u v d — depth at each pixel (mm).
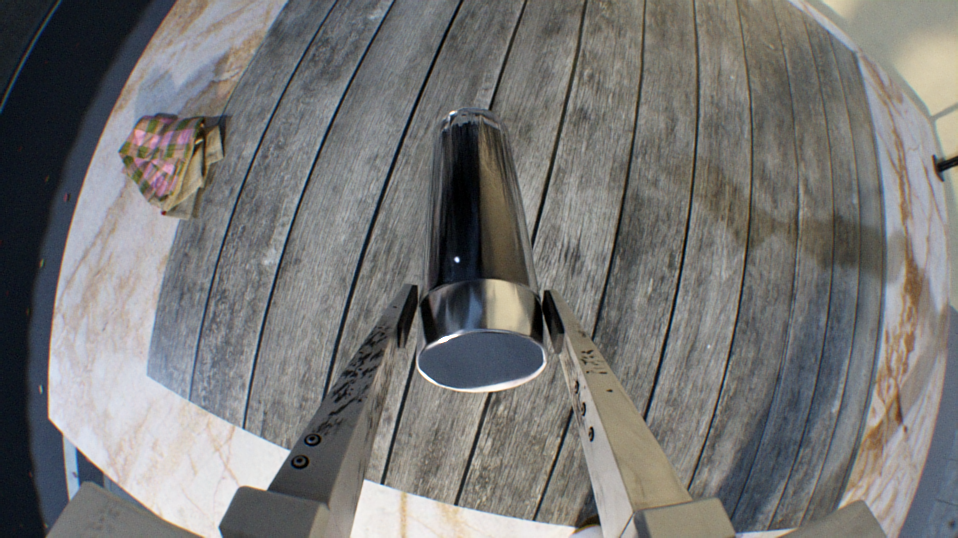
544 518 390
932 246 453
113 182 419
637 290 418
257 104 431
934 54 360
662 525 50
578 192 428
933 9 253
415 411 400
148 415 388
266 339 403
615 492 66
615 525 62
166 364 394
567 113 438
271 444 393
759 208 434
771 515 391
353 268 413
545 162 430
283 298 408
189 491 379
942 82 403
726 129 445
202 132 418
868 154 459
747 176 438
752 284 423
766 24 476
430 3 452
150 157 411
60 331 391
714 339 415
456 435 398
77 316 396
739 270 425
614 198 428
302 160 424
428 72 439
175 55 443
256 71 437
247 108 430
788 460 400
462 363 136
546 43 448
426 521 389
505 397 404
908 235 450
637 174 432
